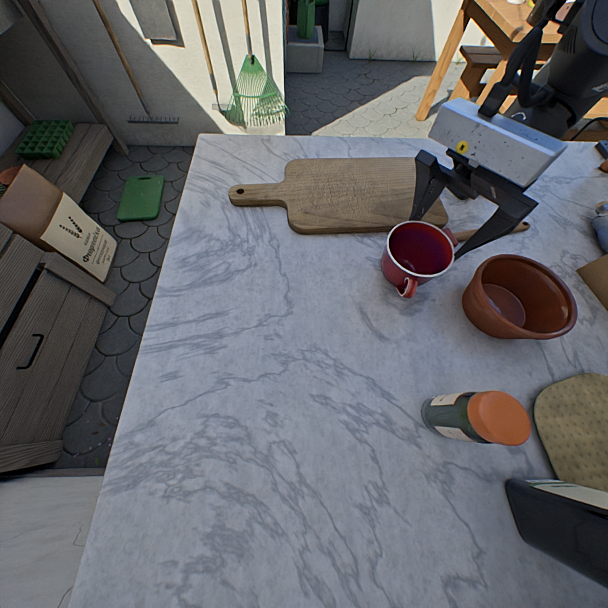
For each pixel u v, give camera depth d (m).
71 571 0.334
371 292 0.356
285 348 0.316
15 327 0.834
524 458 0.269
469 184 0.264
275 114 1.609
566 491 0.210
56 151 1.402
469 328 0.336
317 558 0.229
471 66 1.638
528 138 0.165
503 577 0.227
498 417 0.196
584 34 0.149
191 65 1.422
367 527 0.240
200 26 1.212
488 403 0.200
